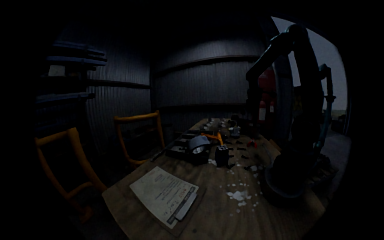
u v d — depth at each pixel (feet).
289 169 0.267
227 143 1.559
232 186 0.599
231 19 3.467
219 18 3.809
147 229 0.190
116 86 4.213
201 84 6.239
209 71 5.760
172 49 6.375
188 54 5.952
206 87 6.110
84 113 1.914
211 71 5.680
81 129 1.912
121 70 4.309
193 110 6.923
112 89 3.957
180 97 7.123
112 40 2.479
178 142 1.598
